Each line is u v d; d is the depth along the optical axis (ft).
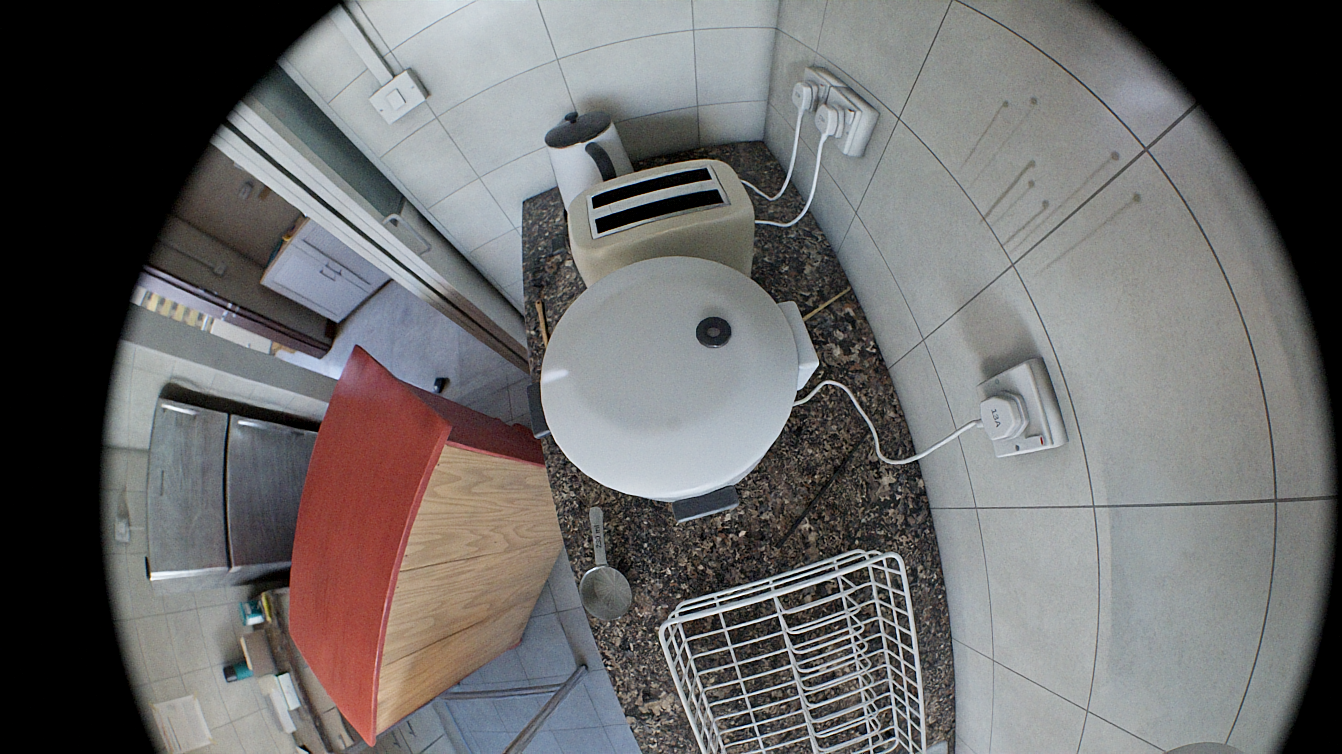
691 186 1.157
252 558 1.395
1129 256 0.299
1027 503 1.003
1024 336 0.800
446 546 2.058
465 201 1.559
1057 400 0.749
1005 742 1.151
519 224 2.058
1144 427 0.441
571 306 1.023
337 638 1.514
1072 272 0.507
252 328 2.202
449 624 2.441
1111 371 0.509
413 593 1.829
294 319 3.335
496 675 4.513
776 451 1.742
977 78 0.326
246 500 1.404
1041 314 0.692
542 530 3.617
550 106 1.116
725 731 1.610
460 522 2.125
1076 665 0.753
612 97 1.209
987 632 1.354
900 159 0.896
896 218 1.142
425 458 1.565
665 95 1.296
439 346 4.724
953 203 0.803
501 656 4.527
